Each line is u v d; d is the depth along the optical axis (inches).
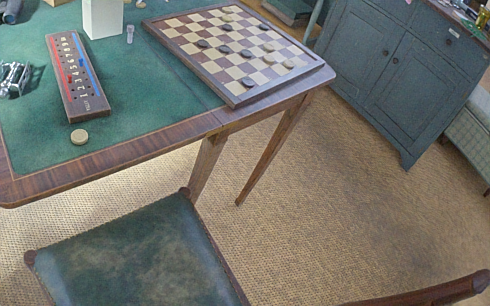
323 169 53.05
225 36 31.08
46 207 48.25
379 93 54.80
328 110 64.68
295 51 29.74
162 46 30.10
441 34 38.25
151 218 28.02
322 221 45.41
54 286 23.72
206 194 50.15
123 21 33.44
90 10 28.42
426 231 41.00
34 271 25.28
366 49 55.31
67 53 27.89
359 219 44.93
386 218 44.37
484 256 33.08
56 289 23.53
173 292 23.42
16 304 37.19
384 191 48.50
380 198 47.50
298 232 44.38
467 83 35.09
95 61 28.20
